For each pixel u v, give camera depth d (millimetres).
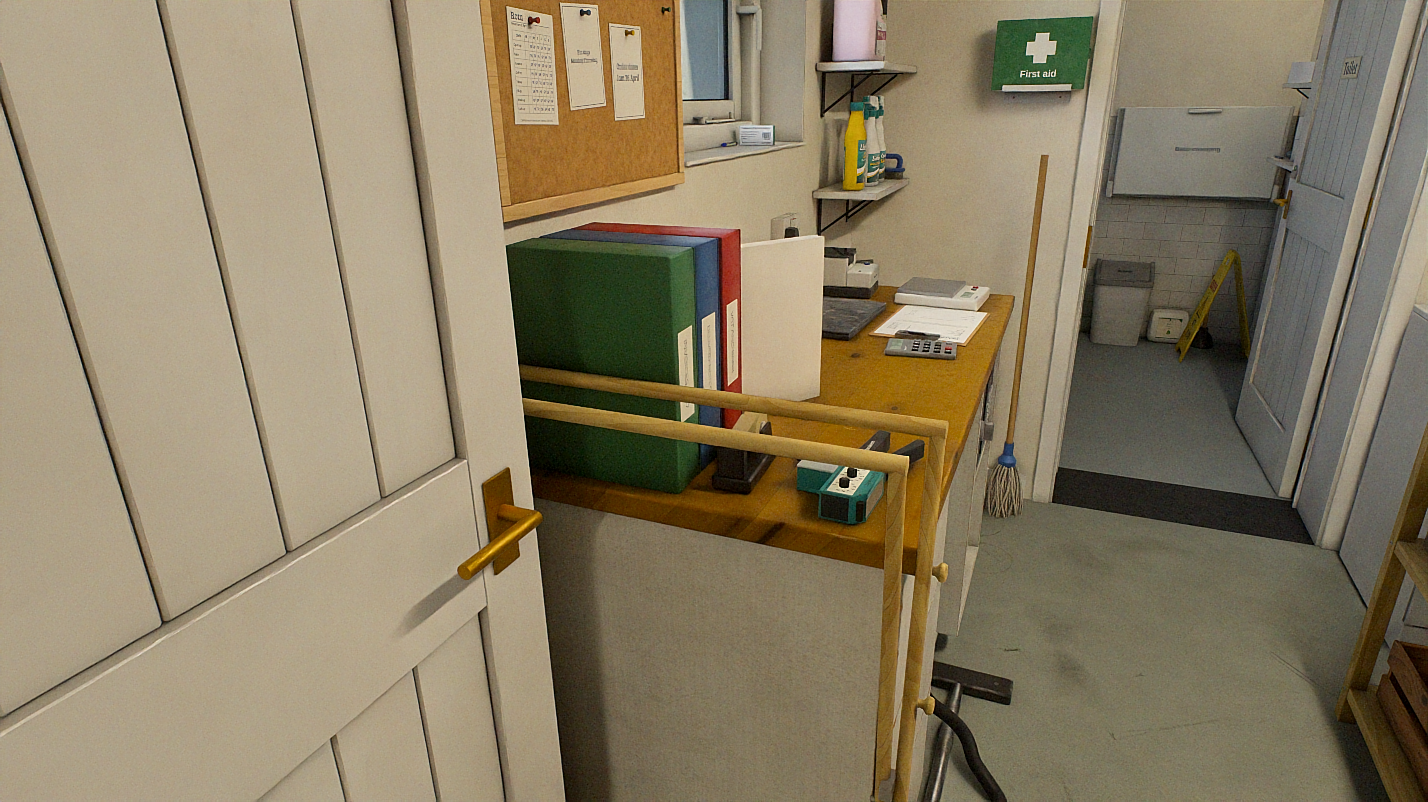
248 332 603
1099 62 2466
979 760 1780
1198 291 4815
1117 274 4732
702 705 1243
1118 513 2915
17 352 471
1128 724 1941
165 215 537
